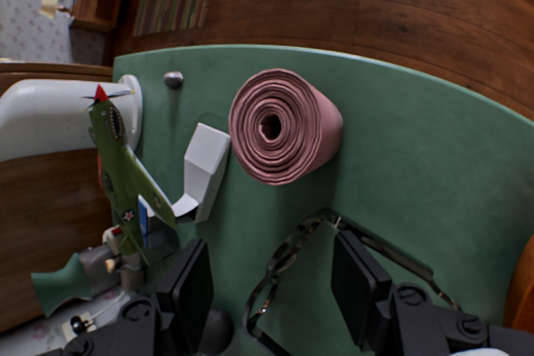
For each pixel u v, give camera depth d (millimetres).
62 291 238
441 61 559
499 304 82
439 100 101
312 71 143
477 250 95
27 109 143
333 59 134
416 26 581
